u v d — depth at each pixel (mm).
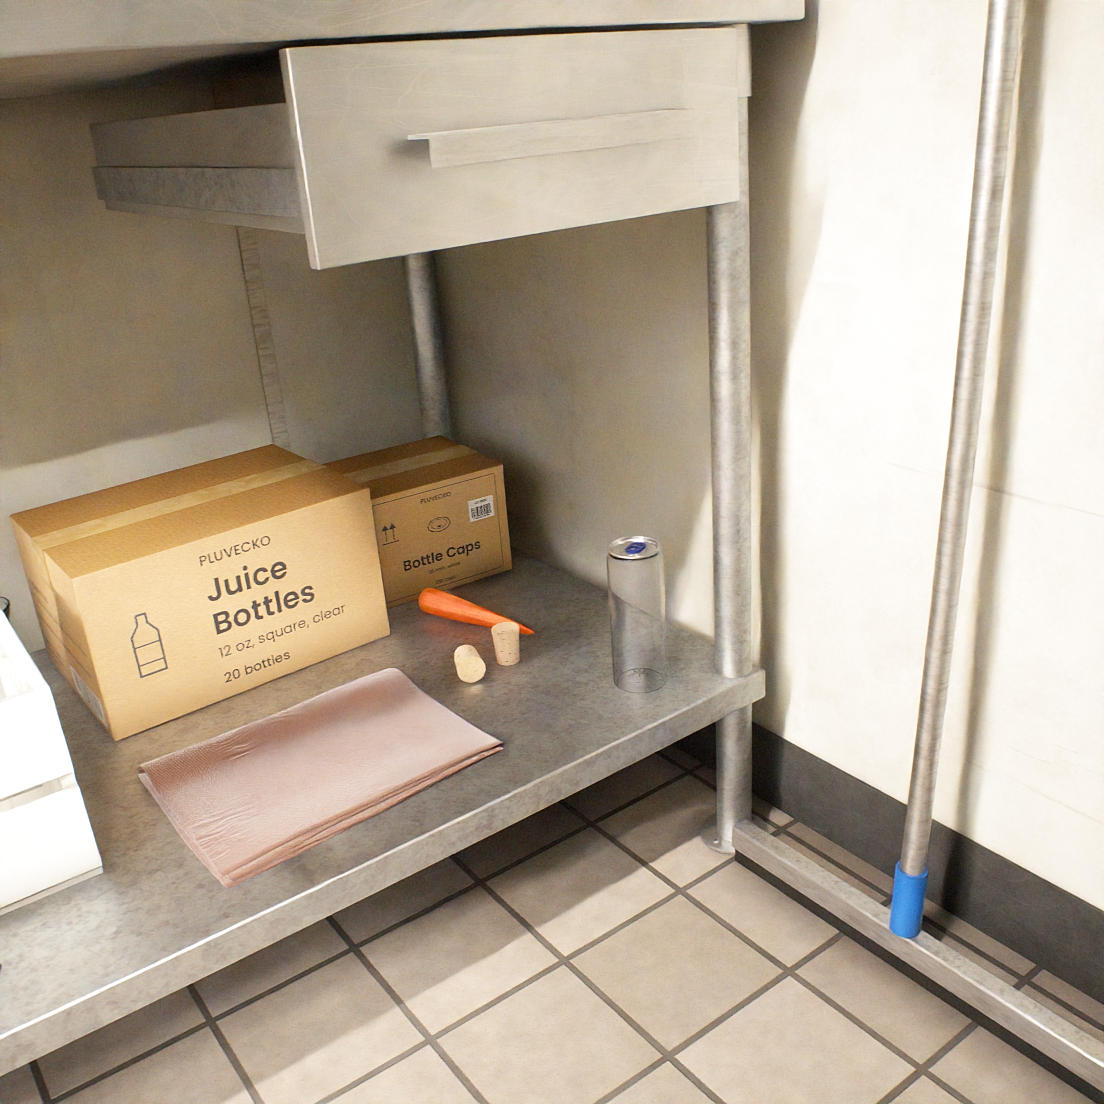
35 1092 990
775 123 1023
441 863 1262
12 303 1280
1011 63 764
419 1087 973
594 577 1498
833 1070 956
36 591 1252
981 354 838
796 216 1036
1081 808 962
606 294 1302
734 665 1166
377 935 1159
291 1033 1041
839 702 1178
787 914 1143
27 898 904
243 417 1492
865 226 975
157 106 1315
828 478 1099
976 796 1058
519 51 782
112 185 1125
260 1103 967
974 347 835
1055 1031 913
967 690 1031
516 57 782
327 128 714
